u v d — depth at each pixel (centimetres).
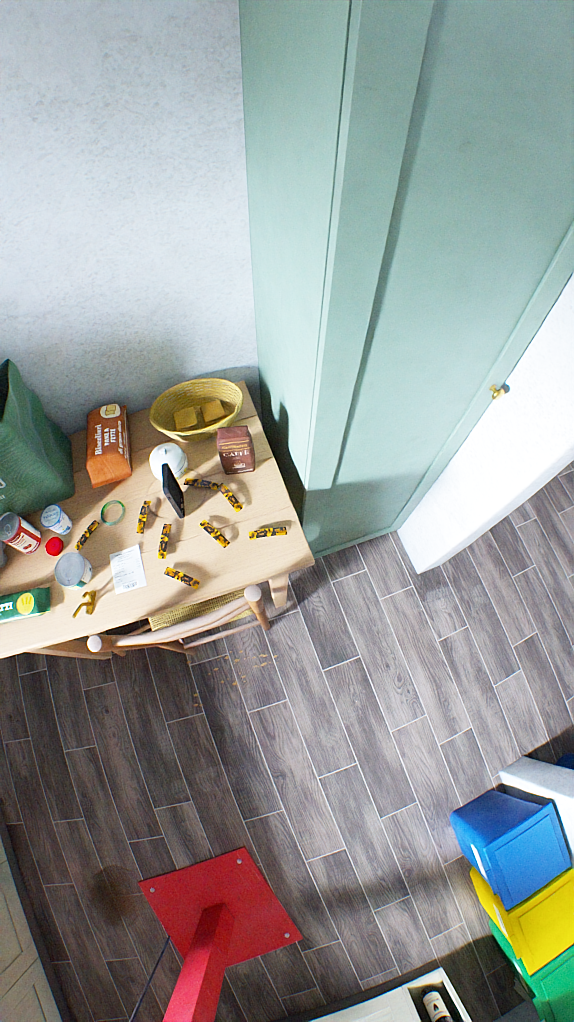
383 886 99.8
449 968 79.3
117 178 44.9
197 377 98.1
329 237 35.7
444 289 46.3
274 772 122.0
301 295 50.3
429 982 69.9
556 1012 46.6
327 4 15.0
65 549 80.5
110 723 126.3
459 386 72.3
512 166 28.6
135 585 77.6
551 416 65.5
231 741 126.8
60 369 76.1
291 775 121.7
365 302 44.2
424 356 59.7
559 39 15.2
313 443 72.6
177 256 63.9
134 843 104.4
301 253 44.2
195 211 56.4
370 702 134.9
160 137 41.1
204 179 51.0
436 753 125.2
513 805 95.2
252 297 80.4
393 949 85.5
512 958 67.7
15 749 115.8
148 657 139.6
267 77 29.3
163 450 81.3
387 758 124.8
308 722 131.2
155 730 126.8
